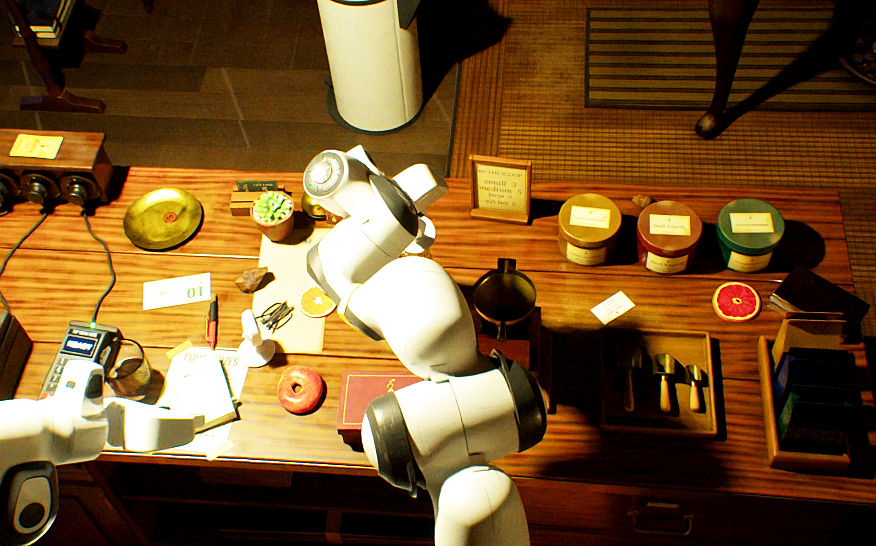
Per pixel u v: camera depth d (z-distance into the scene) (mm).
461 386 1206
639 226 2049
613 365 1961
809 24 3761
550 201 2207
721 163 3426
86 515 2263
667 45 3751
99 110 3727
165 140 3650
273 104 3720
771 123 3511
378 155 3550
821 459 1793
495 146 3533
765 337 1933
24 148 2201
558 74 3710
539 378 1942
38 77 3867
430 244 1861
